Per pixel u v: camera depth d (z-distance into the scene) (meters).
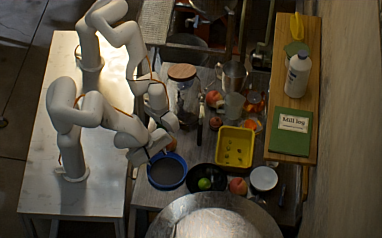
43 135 3.151
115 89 3.344
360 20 1.972
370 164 1.550
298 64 2.623
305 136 2.607
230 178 3.024
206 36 4.584
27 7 4.943
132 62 2.990
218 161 3.075
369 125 1.627
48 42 4.714
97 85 3.359
